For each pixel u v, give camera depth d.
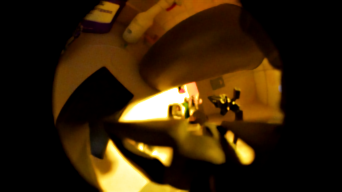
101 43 0.064
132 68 0.153
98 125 0.052
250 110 0.893
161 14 0.143
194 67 0.103
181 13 0.149
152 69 0.139
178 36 0.077
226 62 0.071
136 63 0.168
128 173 0.054
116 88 0.096
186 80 0.143
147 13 0.072
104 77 0.076
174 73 0.127
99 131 0.050
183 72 0.119
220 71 0.095
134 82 0.151
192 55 0.086
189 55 0.088
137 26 0.100
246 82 1.098
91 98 0.051
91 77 0.052
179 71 0.120
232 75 1.343
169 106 0.252
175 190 0.271
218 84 1.606
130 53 0.152
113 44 0.098
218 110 1.847
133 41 0.154
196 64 0.096
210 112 2.015
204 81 1.886
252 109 0.851
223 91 1.634
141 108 0.150
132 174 0.058
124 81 0.126
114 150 0.063
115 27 0.087
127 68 0.138
